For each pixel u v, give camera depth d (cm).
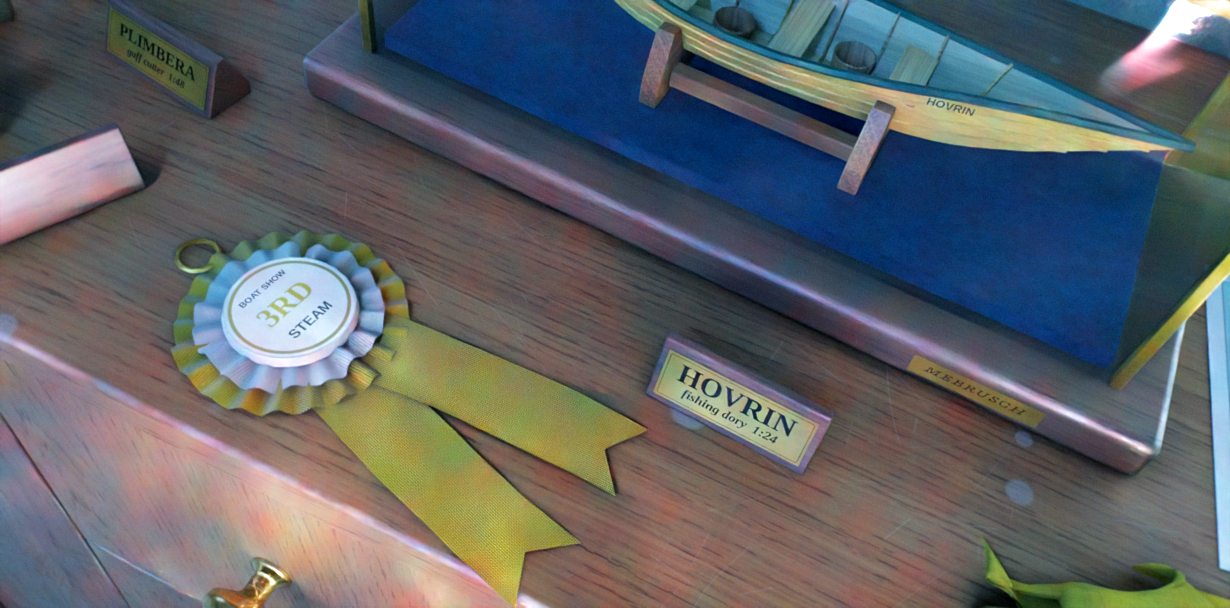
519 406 36.9
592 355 38.9
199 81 43.3
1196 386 41.5
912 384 39.9
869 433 38.2
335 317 37.5
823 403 38.8
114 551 57.4
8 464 53.9
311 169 43.0
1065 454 38.7
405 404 36.5
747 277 40.2
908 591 34.6
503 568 33.3
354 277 39.1
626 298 40.8
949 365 38.4
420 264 40.6
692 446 37.0
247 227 40.7
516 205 43.1
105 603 69.2
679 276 41.8
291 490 34.7
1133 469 37.8
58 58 45.1
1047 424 38.2
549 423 36.6
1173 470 38.8
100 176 39.8
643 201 41.1
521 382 37.6
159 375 36.2
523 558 33.6
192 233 40.2
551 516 34.7
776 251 40.3
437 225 41.9
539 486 35.3
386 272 40.0
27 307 37.3
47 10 46.9
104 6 47.5
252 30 47.8
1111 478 38.3
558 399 37.2
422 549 33.6
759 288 40.3
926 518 36.4
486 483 35.0
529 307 39.9
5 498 63.6
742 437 37.1
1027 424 38.6
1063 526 36.8
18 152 41.6
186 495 44.3
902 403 39.3
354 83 43.5
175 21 47.5
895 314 39.0
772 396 36.0
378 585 41.8
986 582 35.1
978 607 34.5
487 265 41.0
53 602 82.6
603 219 41.8
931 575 35.1
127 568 59.0
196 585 54.8
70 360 36.2
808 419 35.7
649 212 40.8
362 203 42.2
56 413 44.0
